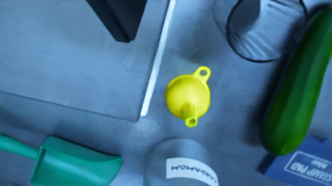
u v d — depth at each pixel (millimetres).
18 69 278
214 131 392
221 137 395
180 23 334
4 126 414
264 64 347
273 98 339
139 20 115
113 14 94
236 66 351
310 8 317
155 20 249
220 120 384
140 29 253
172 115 386
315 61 301
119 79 275
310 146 370
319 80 309
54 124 406
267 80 355
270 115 337
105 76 274
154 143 407
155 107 383
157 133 400
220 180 426
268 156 399
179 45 345
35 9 252
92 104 288
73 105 290
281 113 325
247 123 383
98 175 433
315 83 309
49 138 386
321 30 293
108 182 436
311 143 368
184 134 397
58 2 248
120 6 95
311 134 383
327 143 370
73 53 267
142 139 406
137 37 256
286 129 324
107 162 388
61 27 257
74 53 267
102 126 402
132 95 281
